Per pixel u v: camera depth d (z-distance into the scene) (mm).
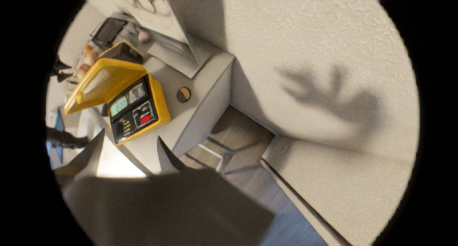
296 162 625
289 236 1101
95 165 53
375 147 180
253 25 171
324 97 222
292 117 477
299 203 400
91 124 286
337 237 164
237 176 1134
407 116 58
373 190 149
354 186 222
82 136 280
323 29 99
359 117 172
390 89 72
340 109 209
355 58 95
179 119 296
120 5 235
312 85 220
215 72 305
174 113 296
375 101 110
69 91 437
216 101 505
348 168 286
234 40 245
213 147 1142
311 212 324
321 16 85
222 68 306
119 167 285
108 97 213
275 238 1096
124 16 309
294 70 220
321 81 189
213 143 1144
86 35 390
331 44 110
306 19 103
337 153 378
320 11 80
